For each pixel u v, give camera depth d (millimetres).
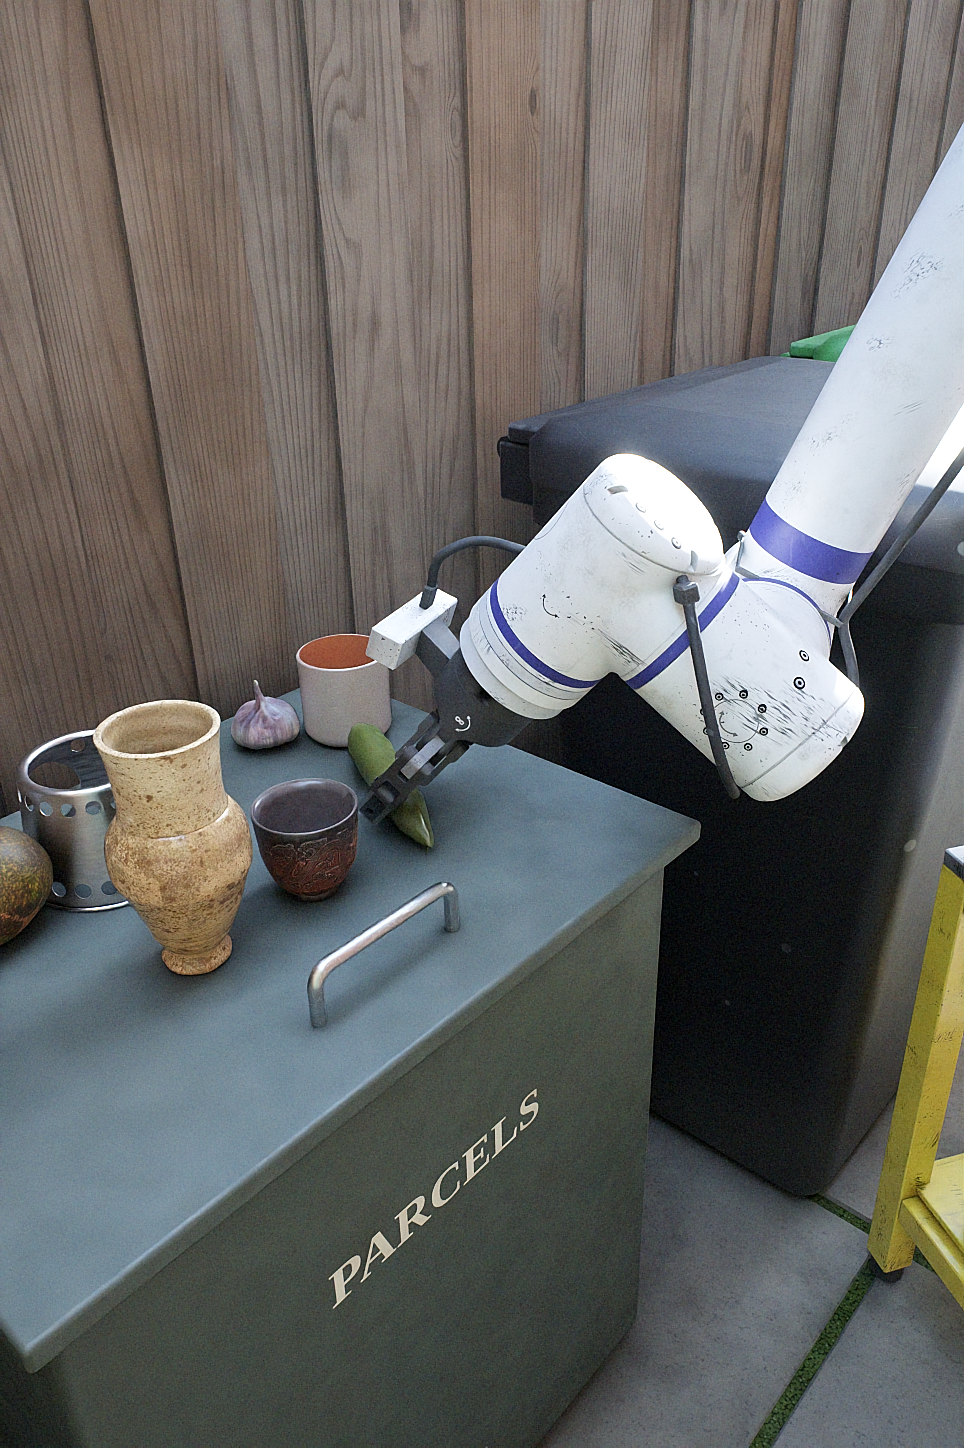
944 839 1099
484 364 1221
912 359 698
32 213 823
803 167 1586
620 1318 1118
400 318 1111
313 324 1041
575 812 892
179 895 668
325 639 1016
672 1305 1204
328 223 1014
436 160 1095
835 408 737
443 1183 777
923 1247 1129
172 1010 697
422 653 810
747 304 1605
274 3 919
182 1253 563
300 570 1116
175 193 895
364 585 1182
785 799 1068
